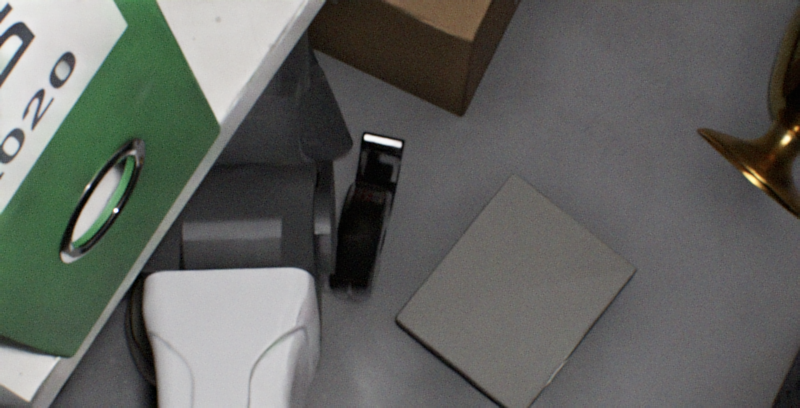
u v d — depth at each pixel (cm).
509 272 83.9
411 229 90.9
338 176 91.5
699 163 91.6
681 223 90.9
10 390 39.0
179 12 41.3
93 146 31.2
